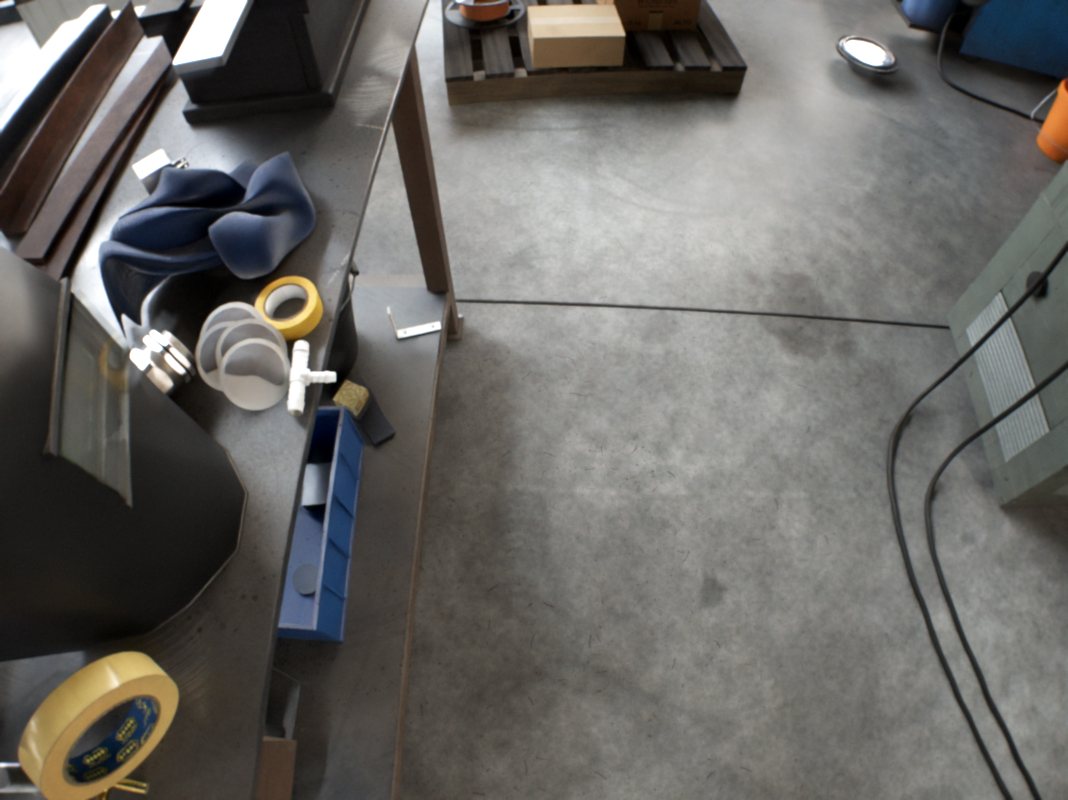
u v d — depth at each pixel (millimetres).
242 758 398
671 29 2138
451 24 2156
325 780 998
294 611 1133
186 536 404
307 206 617
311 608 1137
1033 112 2018
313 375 531
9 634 308
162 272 542
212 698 417
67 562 306
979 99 2204
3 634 305
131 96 731
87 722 315
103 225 640
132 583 367
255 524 480
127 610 378
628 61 2029
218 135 704
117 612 369
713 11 2218
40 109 755
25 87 736
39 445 266
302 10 598
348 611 1141
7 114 706
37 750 294
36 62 841
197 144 698
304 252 608
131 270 564
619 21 1953
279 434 516
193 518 414
